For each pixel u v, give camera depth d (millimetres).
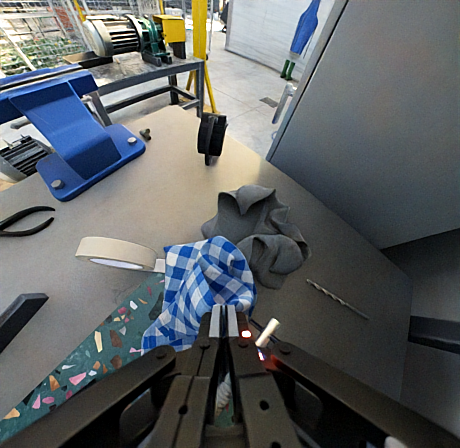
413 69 160
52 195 219
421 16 129
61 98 182
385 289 245
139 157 285
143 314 174
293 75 3048
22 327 138
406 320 224
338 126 273
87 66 853
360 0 148
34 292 158
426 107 174
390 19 144
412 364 260
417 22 133
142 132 302
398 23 143
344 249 269
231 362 59
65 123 194
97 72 854
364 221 368
